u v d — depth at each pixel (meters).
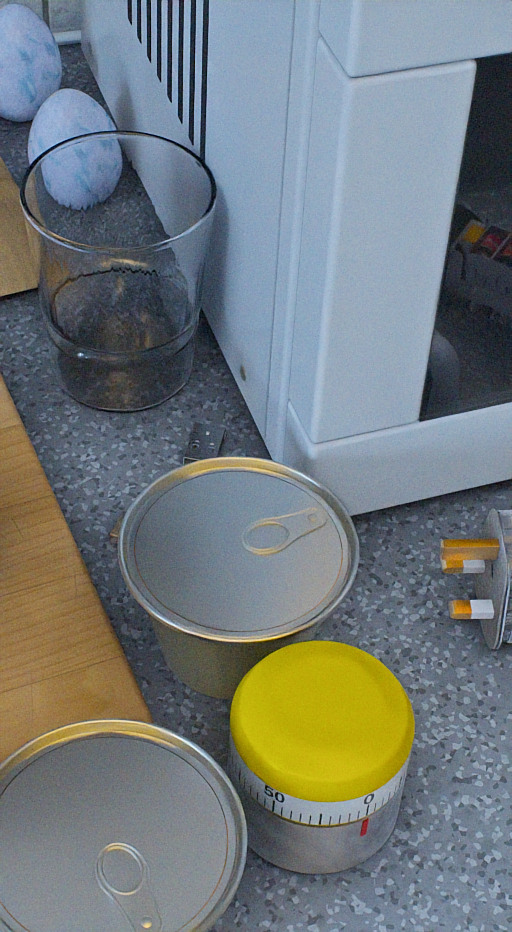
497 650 0.631
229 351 0.703
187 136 0.696
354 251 0.549
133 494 0.679
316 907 0.554
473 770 0.594
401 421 0.621
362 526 0.672
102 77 0.836
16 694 0.582
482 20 0.497
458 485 0.663
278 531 0.594
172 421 0.709
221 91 0.631
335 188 0.528
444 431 0.634
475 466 0.657
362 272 0.557
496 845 0.573
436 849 0.571
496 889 0.561
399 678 0.620
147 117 0.759
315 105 0.529
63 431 0.702
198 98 0.666
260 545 0.589
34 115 0.842
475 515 0.679
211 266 0.702
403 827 0.576
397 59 0.497
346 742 0.527
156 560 0.583
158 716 0.604
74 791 0.516
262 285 0.633
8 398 0.684
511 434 0.650
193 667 0.592
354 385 0.598
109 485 0.682
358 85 0.499
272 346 0.637
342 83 0.501
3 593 0.613
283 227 0.591
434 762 0.595
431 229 0.553
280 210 0.589
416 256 0.560
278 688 0.540
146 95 0.752
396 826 0.576
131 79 0.774
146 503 0.601
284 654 0.552
